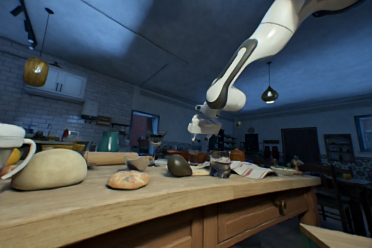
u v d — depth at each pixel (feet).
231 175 1.994
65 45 10.848
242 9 7.205
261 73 12.285
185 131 19.585
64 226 0.692
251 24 7.936
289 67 11.418
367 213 7.539
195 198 1.157
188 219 1.278
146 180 1.096
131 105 15.422
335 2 1.415
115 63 12.299
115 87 14.646
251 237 2.692
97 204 0.771
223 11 7.315
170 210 1.012
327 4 1.454
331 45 9.314
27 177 0.950
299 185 2.505
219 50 9.824
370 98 15.922
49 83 11.055
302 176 2.895
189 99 19.185
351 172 8.430
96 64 12.768
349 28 8.220
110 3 7.437
